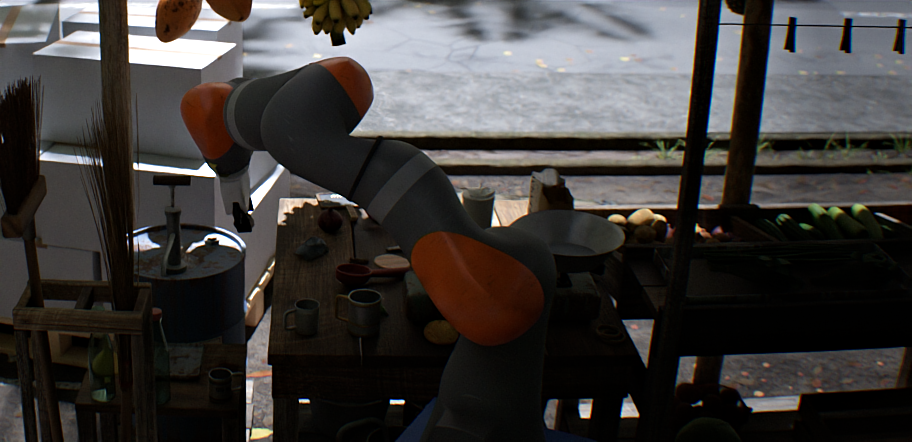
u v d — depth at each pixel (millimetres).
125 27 3032
